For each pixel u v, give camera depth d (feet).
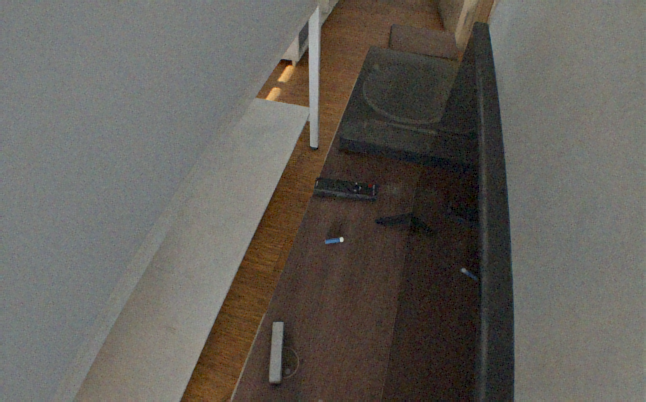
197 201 3.992
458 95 1.681
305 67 7.187
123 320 3.102
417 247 1.872
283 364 2.069
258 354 2.100
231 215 3.884
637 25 1.382
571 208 1.812
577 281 1.599
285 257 4.423
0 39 0.715
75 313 1.225
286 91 6.637
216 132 2.063
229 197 4.041
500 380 0.644
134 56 1.250
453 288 1.000
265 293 4.118
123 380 2.776
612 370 1.181
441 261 1.236
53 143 0.992
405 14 9.049
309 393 1.973
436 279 1.245
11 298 0.928
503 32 3.993
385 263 2.514
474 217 0.963
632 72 1.426
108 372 2.806
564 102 2.130
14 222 0.906
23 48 0.801
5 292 0.903
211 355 3.656
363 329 2.216
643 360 1.027
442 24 8.772
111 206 1.325
